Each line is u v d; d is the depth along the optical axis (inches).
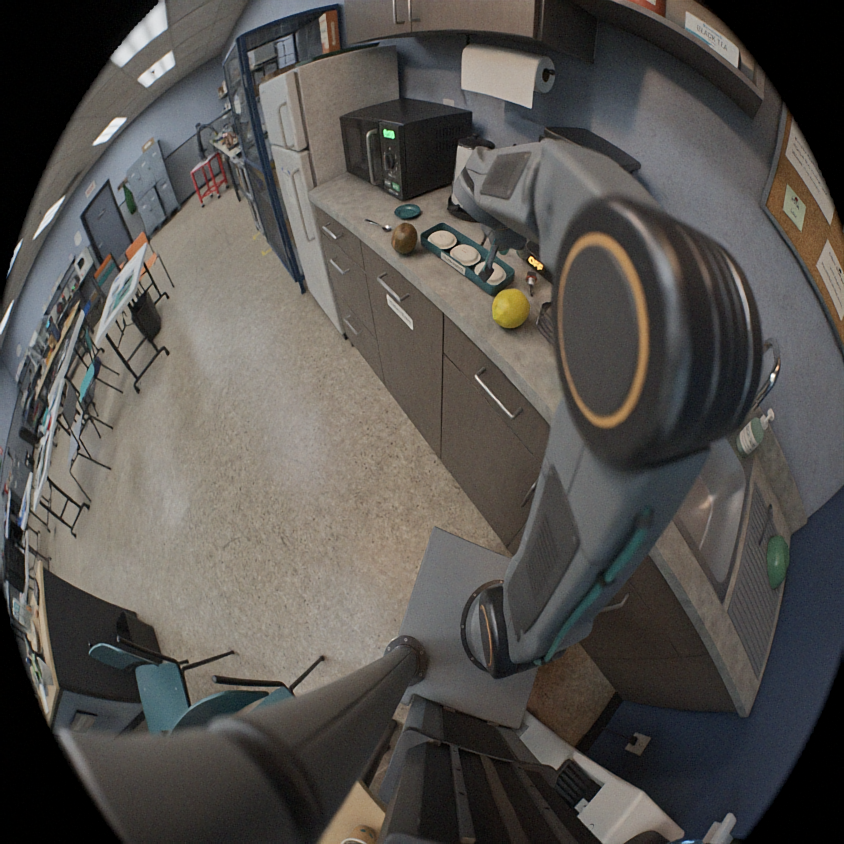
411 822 5.51
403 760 11.92
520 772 10.50
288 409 66.77
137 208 120.00
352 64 29.58
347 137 36.55
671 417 3.05
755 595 14.79
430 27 17.27
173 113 92.62
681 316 2.56
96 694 15.38
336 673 45.60
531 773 10.92
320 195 40.15
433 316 32.92
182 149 125.43
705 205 16.51
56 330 58.17
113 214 99.45
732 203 13.01
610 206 3.28
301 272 78.51
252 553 53.69
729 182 11.94
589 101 20.63
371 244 34.05
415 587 23.34
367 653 47.32
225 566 52.21
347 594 51.42
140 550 51.27
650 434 3.42
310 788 2.25
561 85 21.72
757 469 20.39
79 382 83.81
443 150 34.05
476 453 41.91
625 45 11.37
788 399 14.58
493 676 14.36
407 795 7.32
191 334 81.03
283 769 2.26
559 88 22.24
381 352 54.13
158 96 65.57
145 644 37.02
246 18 42.72
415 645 21.29
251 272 91.14
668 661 22.51
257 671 44.32
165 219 153.81
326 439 63.56
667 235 2.59
